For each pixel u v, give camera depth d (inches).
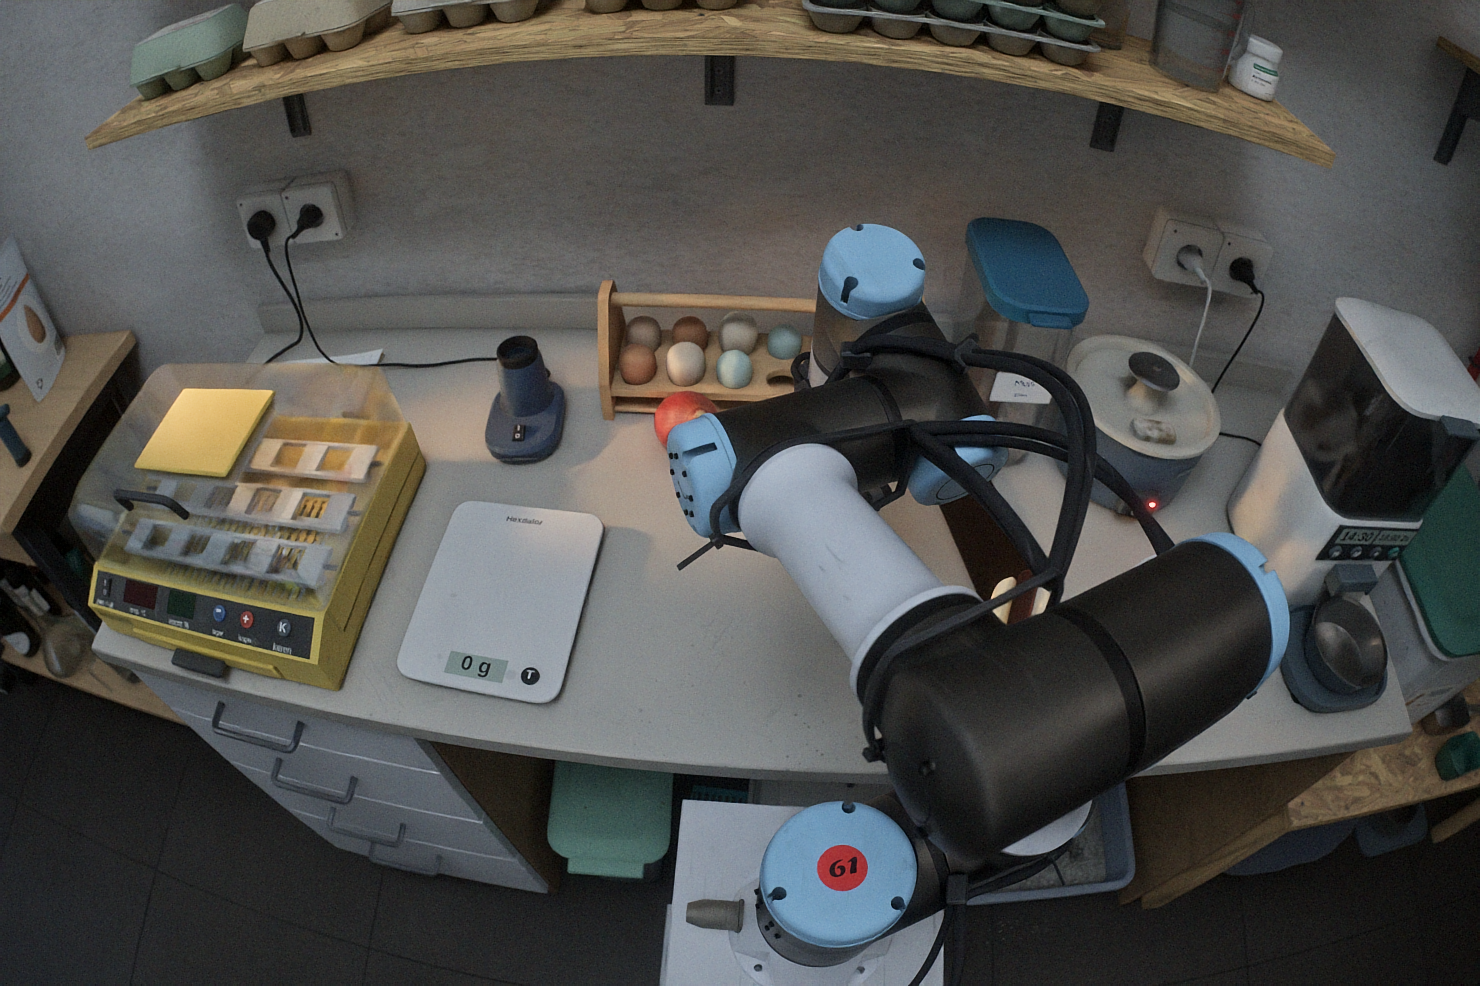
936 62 21.78
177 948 45.65
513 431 35.22
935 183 34.86
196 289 40.57
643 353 35.64
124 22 26.19
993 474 17.96
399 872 54.00
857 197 35.86
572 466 35.50
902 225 36.80
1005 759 9.13
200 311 41.94
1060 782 9.31
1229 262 33.60
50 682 60.32
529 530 32.21
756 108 32.71
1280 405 40.15
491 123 33.44
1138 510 14.58
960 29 21.35
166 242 37.66
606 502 34.19
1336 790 36.42
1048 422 38.10
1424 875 49.31
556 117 33.28
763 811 25.25
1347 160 29.27
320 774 36.57
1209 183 32.36
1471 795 53.82
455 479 34.88
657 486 34.83
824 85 31.60
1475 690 39.68
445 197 36.56
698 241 38.34
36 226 35.40
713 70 31.22
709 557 32.44
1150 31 27.14
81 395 38.20
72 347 41.80
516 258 39.42
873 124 32.87
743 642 29.92
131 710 60.01
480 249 39.00
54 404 37.69
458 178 35.73
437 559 31.11
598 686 28.53
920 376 17.30
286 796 42.13
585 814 46.57
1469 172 27.17
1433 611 27.47
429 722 27.14
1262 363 39.52
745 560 32.38
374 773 34.59
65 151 31.54
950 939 52.16
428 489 34.46
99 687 54.71
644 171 35.45
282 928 49.09
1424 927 45.74
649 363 35.80
